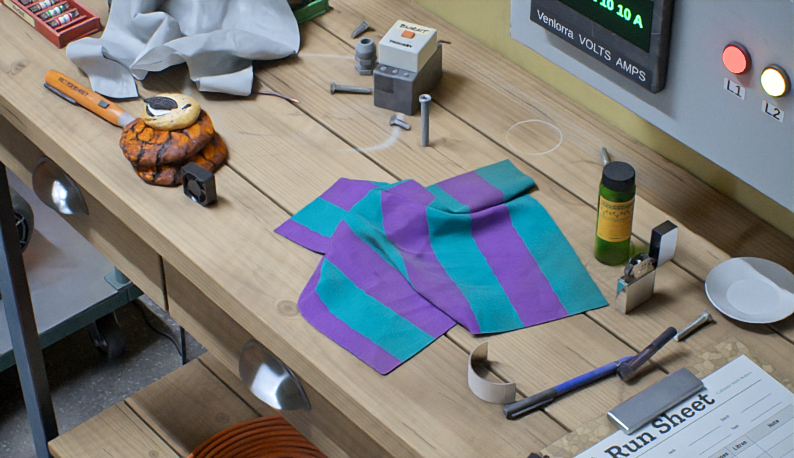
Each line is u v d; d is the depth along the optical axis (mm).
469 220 1617
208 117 1717
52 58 1859
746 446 1416
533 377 1486
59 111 1785
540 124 1761
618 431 1431
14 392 2698
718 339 1519
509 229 1633
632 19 1393
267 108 1785
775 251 1609
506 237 1624
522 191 1668
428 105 1700
